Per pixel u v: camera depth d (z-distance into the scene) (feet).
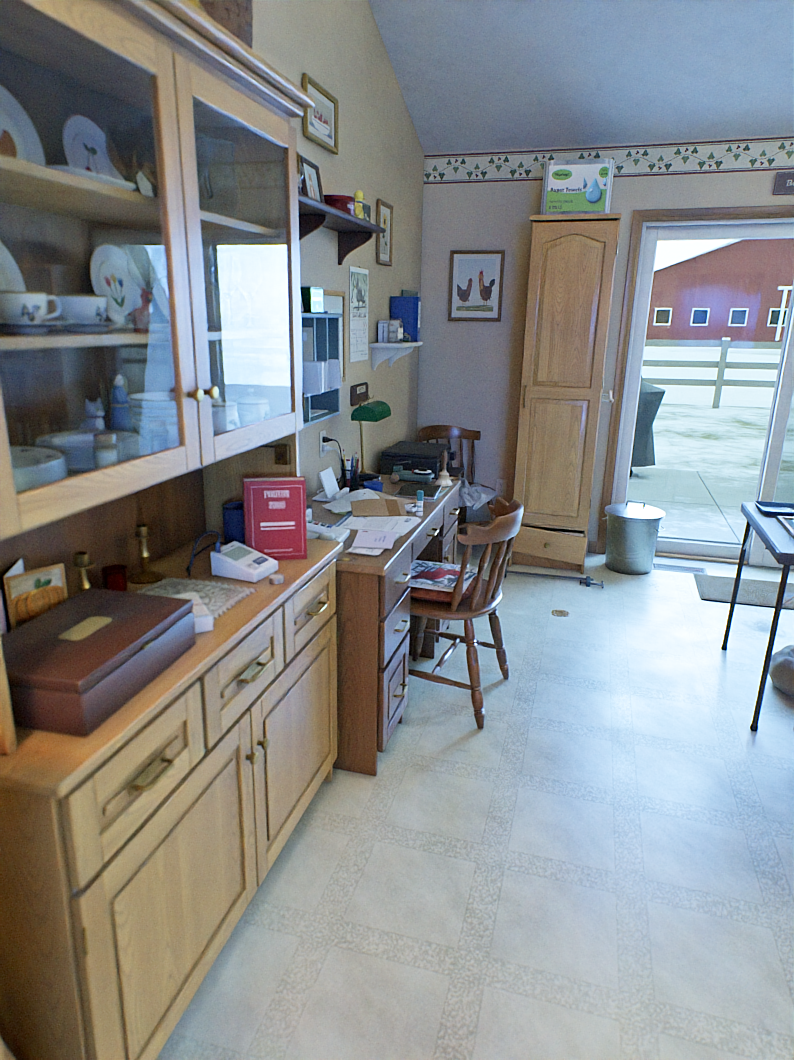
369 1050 5.095
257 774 5.807
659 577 14.368
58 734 3.868
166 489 6.615
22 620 4.773
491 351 15.202
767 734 9.016
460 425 15.815
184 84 4.493
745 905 6.406
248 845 5.774
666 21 10.536
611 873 6.719
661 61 11.335
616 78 11.804
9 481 3.423
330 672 7.359
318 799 7.644
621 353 14.490
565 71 11.752
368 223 9.587
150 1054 4.632
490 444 15.751
